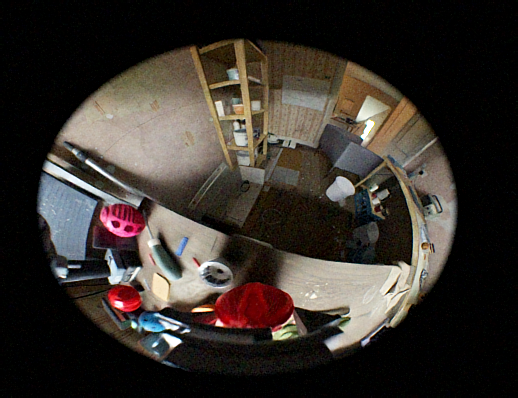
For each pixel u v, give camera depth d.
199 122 0.418
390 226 0.451
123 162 0.197
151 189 0.410
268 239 0.890
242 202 1.035
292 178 1.136
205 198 0.871
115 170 0.177
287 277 0.120
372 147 0.625
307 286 0.107
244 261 0.137
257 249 0.144
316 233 0.866
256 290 0.074
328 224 0.887
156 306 0.077
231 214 0.991
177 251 0.137
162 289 0.104
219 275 0.104
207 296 0.110
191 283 0.121
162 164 0.405
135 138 0.179
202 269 0.093
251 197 1.051
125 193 0.268
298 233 0.887
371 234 0.625
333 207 0.956
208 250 0.147
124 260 0.098
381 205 0.512
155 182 0.417
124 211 0.113
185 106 0.241
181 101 0.192
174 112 0.230
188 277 0.126
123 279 0.075
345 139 0.511
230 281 0.086
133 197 0.318
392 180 0.455
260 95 0.614
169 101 0.146
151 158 0.323
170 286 0.114
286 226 0.925
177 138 0.383
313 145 1.404
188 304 0.097
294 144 1.430
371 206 0.616
